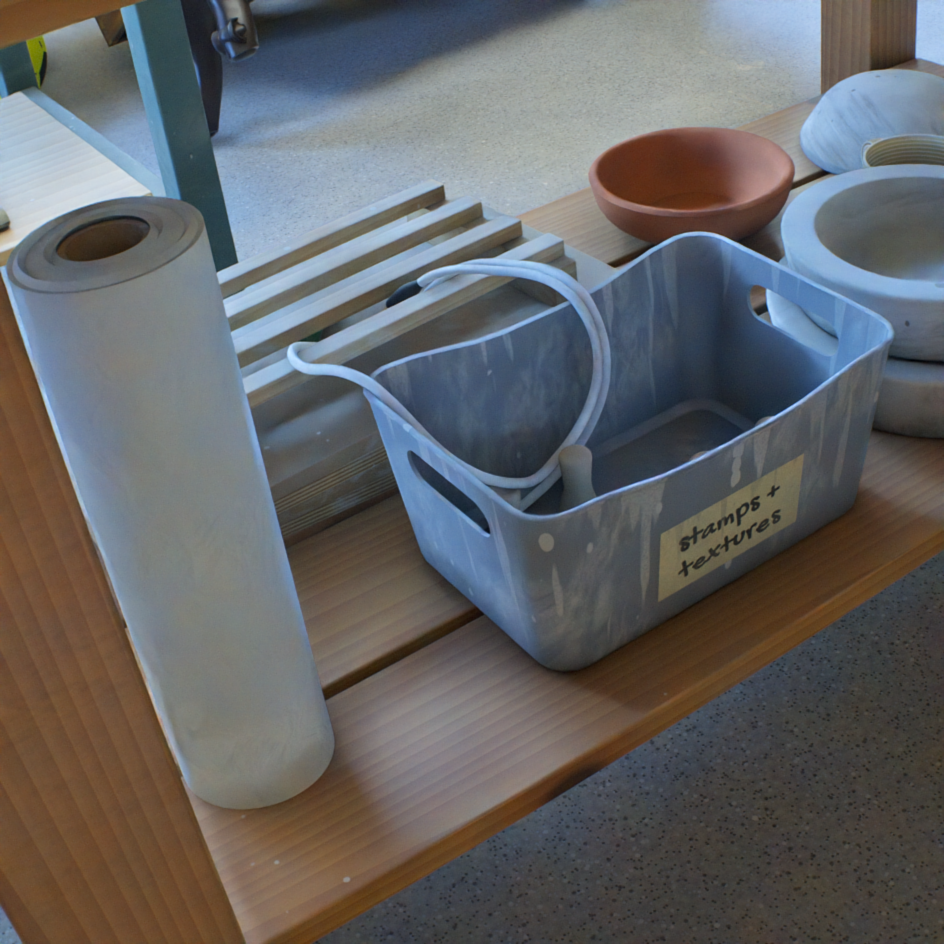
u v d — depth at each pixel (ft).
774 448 2.397
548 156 5.641
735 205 3.369
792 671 3.260
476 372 2.664
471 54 6.677
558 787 2.286
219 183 4.000
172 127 3.833
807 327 2.917
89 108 6.757
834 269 2.775
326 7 7.539
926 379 2.721
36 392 1.159
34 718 1.310
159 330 1.749
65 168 4.455
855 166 3.751
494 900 2.849
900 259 2.997
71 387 1.783
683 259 2.839
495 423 2.737
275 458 2.774
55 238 1.812
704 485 2.333
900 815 2.886
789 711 3.163
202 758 2.207
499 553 2.327
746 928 2.717
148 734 1.401
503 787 2.249
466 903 2.851
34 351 1.796
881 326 2.493
